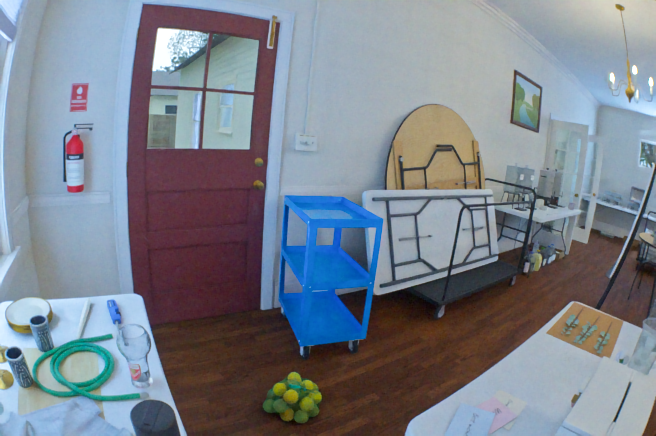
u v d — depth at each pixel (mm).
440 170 3142
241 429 1419
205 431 1361
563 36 3409
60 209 1647
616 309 2746
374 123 2761
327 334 2112
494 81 3589
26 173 1471
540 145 4637
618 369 510
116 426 544
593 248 5147
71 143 1506
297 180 2502
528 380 817
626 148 6025
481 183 3559
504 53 3614
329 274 2131
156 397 669
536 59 4129
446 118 3175
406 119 2865
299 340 1973
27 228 1492
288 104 2317
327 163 2607
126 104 1732
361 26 2468
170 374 1709
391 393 1781
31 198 1506
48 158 1541
